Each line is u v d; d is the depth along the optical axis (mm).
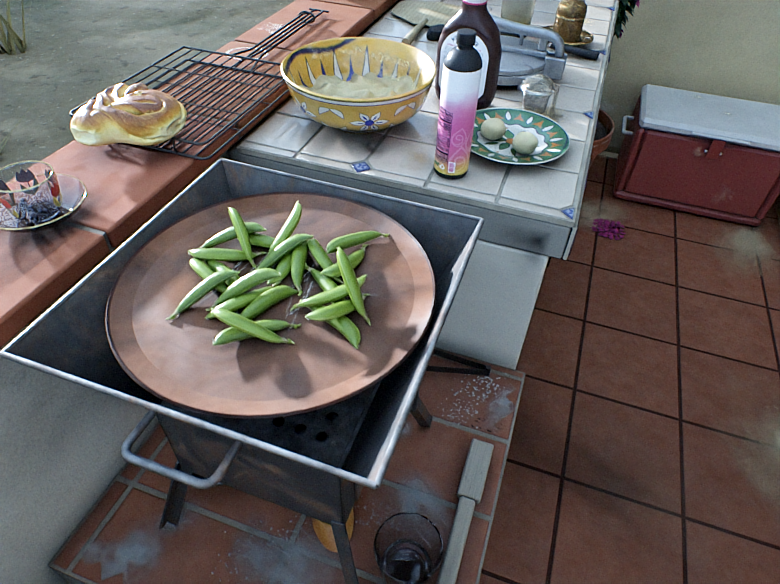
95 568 758
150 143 776
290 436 608
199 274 587
